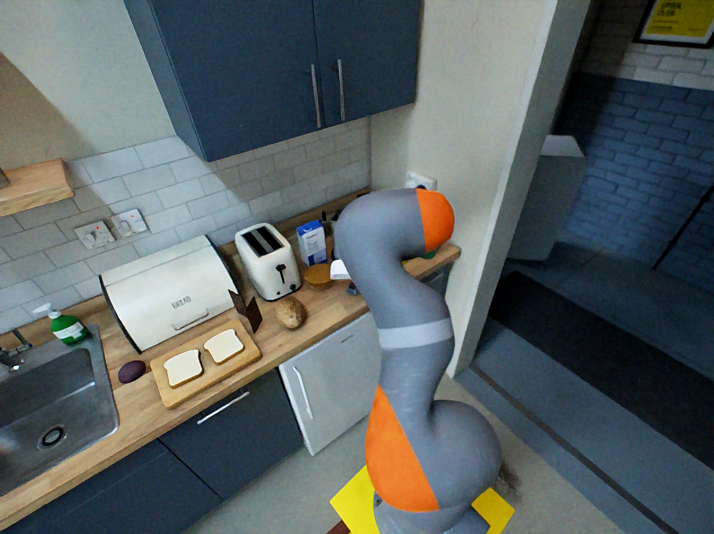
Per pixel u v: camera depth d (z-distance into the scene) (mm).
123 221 1172
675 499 1519
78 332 1164
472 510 720
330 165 1585
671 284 2499
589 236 2919
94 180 1074
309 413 1357
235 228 1461
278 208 1538
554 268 2688
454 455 533
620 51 2238
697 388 1892
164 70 880
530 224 2548
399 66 1164
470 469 532
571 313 2333
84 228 1118
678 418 1776
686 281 2500
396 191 588
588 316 2306
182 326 1136
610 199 2664
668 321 2250
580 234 2973
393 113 1449
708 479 1570
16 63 856
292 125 1045
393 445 544
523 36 926
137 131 1080
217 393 1012
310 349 1192
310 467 1689
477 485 540
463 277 1549
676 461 1631
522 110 1003
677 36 1996
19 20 823
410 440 538
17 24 825
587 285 2532
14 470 1036
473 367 2060
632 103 2304
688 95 2077
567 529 1457
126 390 1031
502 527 816
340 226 588
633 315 2302
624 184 2546
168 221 1277
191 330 1195
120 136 1060
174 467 1137
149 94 1049
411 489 533
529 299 2447
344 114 1085
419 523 679
